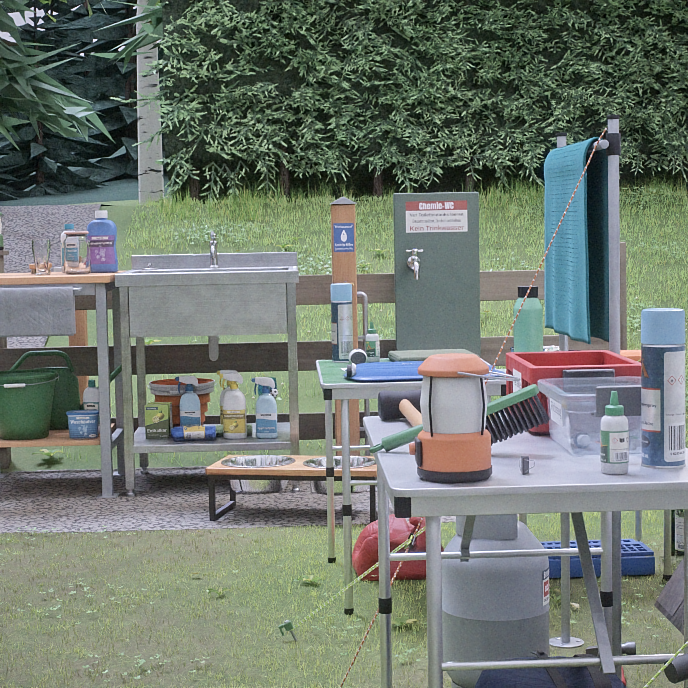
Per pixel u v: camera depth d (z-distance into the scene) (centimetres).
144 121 2365.2
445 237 622.2
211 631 377.2
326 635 371.4
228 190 1131.7
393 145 1078.1
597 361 282.1
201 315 563.9
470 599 305.7
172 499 562.4
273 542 482.6
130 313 562.9
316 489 518.8
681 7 1086.6
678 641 359.0
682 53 1073.4
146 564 454.4
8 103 1458.2
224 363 637.2
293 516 524.6
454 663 211.9
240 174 1082.1
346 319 441.0
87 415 575.7
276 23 1061.1
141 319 563.2
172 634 375.1
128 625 384.4
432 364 210.5
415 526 437.8
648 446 218.7
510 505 207.5
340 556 460.1
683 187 1068.5
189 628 380.4
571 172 313.7
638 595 404.1
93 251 594.0
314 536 490.7
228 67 1057.5
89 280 560.8
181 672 342.6
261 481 518.9
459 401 209.1
